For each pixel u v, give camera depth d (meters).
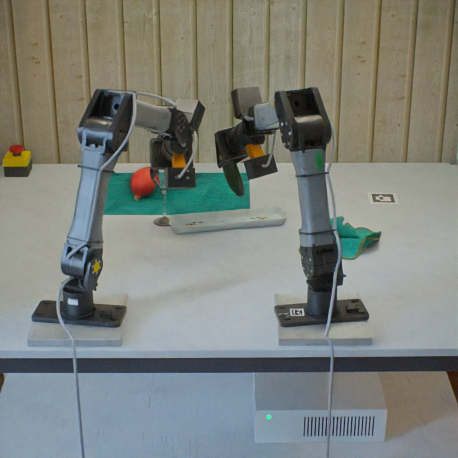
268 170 2.274
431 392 2.947
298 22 2.694
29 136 2.828
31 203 2.602
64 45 2.715
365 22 2.695
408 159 2.868
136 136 2.831
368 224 2.480
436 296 2.140
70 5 2.668
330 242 1.972
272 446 2.713
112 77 2.756
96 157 1.947
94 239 1.968
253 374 2.861
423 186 2.708
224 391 2.955
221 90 2.775
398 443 2.723
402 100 2.792
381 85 2.772
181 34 2.706
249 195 2.649
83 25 2.692
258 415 2.687
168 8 2.675
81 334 1.961
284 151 2.855
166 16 2.684
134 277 2.222
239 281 2.204
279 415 2.688
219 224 2.432
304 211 1.970
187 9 2.676
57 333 1.965
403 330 2.010
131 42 2.714
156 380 3.008
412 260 2.298
